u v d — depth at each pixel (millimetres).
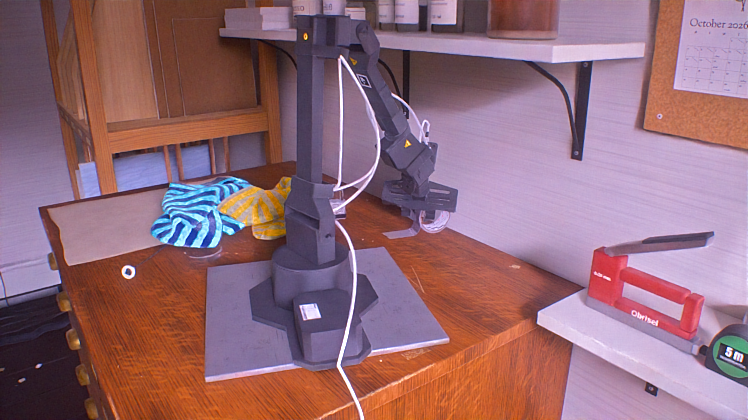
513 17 791
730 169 750
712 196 779
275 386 714
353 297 726
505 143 1086
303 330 725
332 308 779
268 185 1538
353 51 819
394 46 939
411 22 1002
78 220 1285
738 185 745
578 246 994
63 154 2722
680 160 807
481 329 841
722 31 705
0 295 2696
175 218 1118
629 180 884
